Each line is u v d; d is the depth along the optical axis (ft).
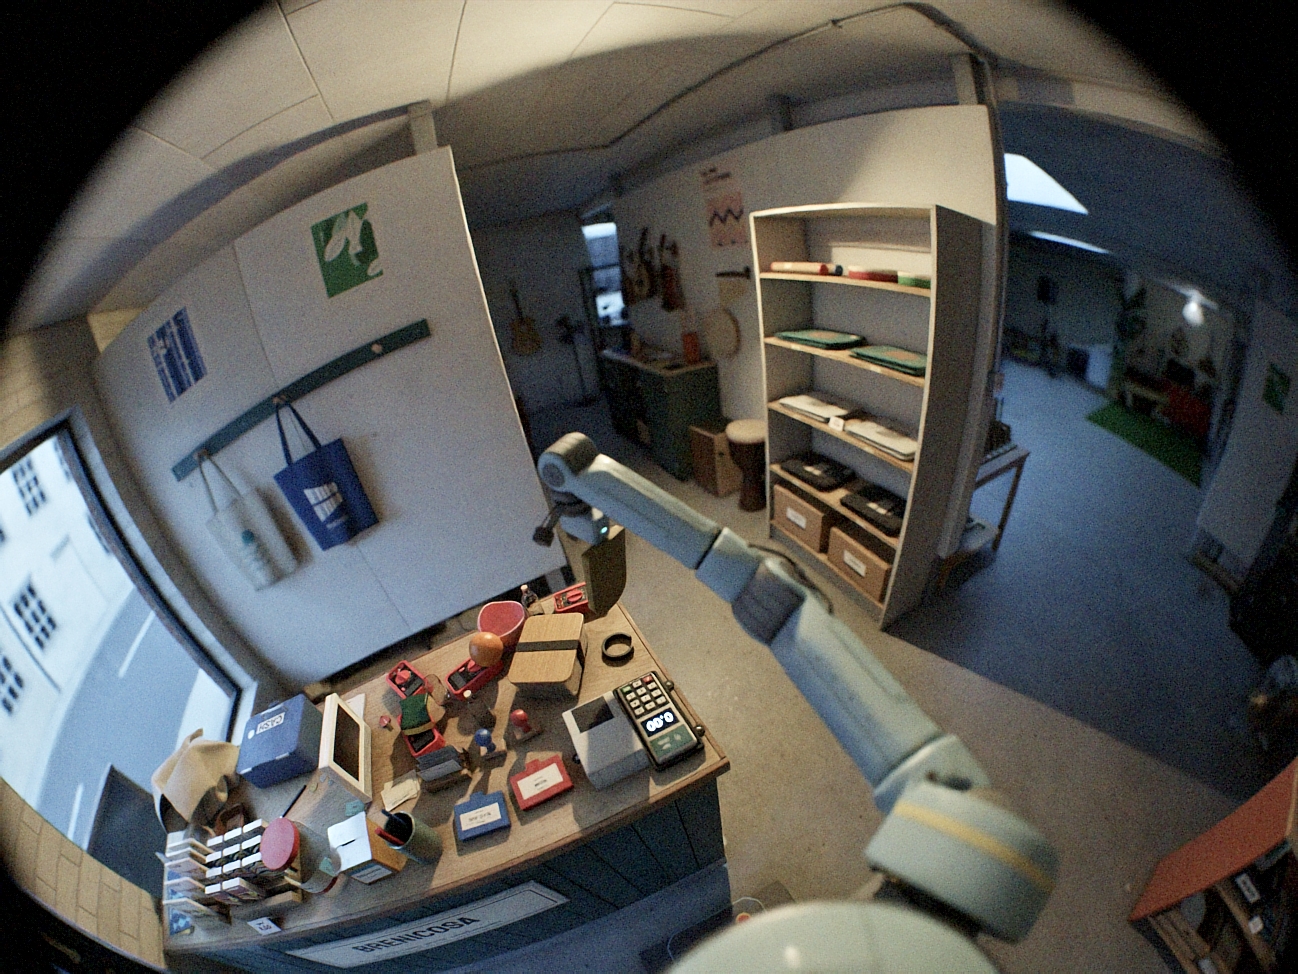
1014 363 18.855
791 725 5.643
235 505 3.711
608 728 2.404
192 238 1.918
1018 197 6.805
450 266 3.816
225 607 4.380
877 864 1.006
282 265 2.697
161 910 1.314
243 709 4.382
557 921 3.293
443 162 2.917
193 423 2.988
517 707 2.860
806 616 1.712
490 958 3.409
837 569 7.073
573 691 2.811
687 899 4.166
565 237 13.320
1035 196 6.265
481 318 4.393
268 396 3.491
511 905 2.550
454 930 2.490
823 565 7.473
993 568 7.135
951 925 0.730
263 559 4.253
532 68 2.285
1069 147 2.255
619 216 9.430
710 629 7.131
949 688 5.549
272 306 2.918
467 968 3.412
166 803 1.891
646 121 4.673
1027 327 20.516
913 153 2.876
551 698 2.885
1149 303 10.877
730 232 6.516
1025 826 0.802
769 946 0.760
